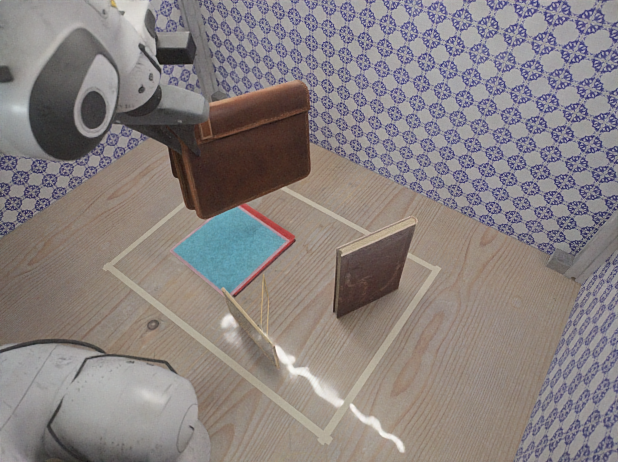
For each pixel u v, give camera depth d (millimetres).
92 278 955
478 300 908
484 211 1008
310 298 916
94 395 418
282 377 812
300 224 1043
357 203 1084
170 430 418
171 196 1107
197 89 1318
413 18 798
